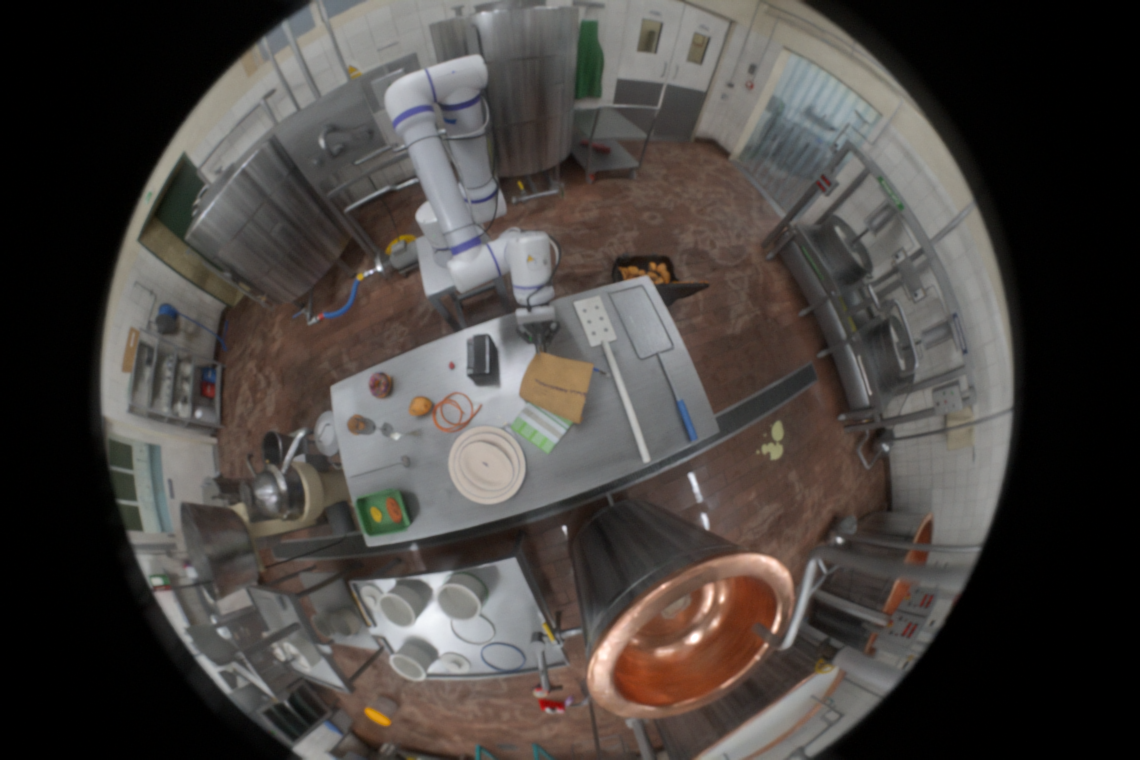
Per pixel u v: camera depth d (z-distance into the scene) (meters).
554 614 1.441
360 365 1.831
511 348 1.025
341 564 1.456
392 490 0.848
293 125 0.546
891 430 1.501
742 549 0.633
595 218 2.156
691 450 1.723
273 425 1.692
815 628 1.137
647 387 0.997
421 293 1.970
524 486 0.913
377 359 1.843
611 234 2.114
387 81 0.640
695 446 1.729
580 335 1.039
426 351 1.020
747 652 0.504
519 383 0.995
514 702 1.195
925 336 0.780
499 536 1.585
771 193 2.463
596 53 1.271
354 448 0.925
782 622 0.481
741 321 1.954
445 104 0.440
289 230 1.098
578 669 1.317
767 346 1.910
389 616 0.909
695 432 0.932
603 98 1.892
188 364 1.144
